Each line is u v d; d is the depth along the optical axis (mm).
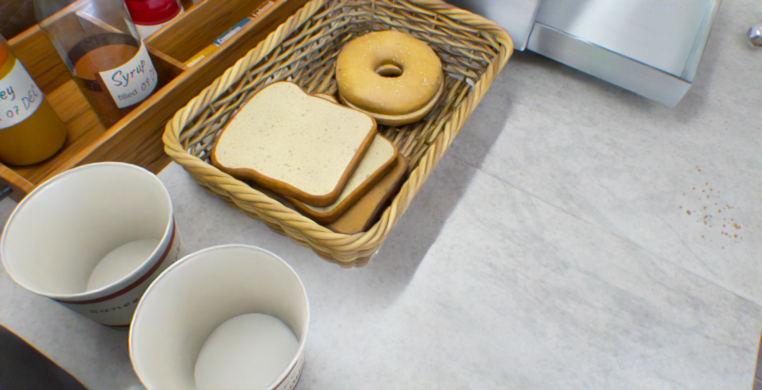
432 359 348
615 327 371
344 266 370
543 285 387
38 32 422
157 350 282
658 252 411
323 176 374
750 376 356
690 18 533
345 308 366
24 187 331
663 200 442
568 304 379
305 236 346
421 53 467
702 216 434
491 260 396
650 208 436
